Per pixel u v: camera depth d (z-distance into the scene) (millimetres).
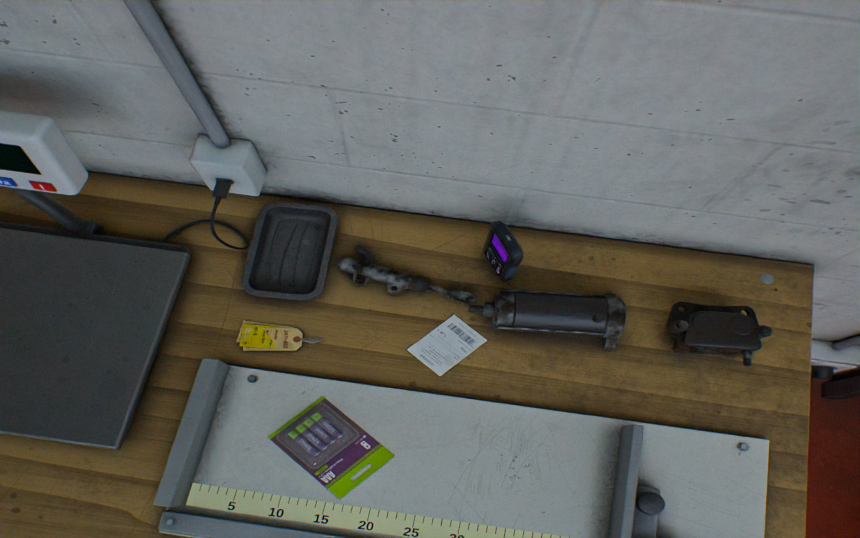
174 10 630
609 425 934
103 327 926
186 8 624
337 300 1001
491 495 902
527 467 914
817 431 1783
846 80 596
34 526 892
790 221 896
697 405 957
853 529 1704
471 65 650
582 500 901
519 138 777
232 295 1001
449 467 913
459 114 743
